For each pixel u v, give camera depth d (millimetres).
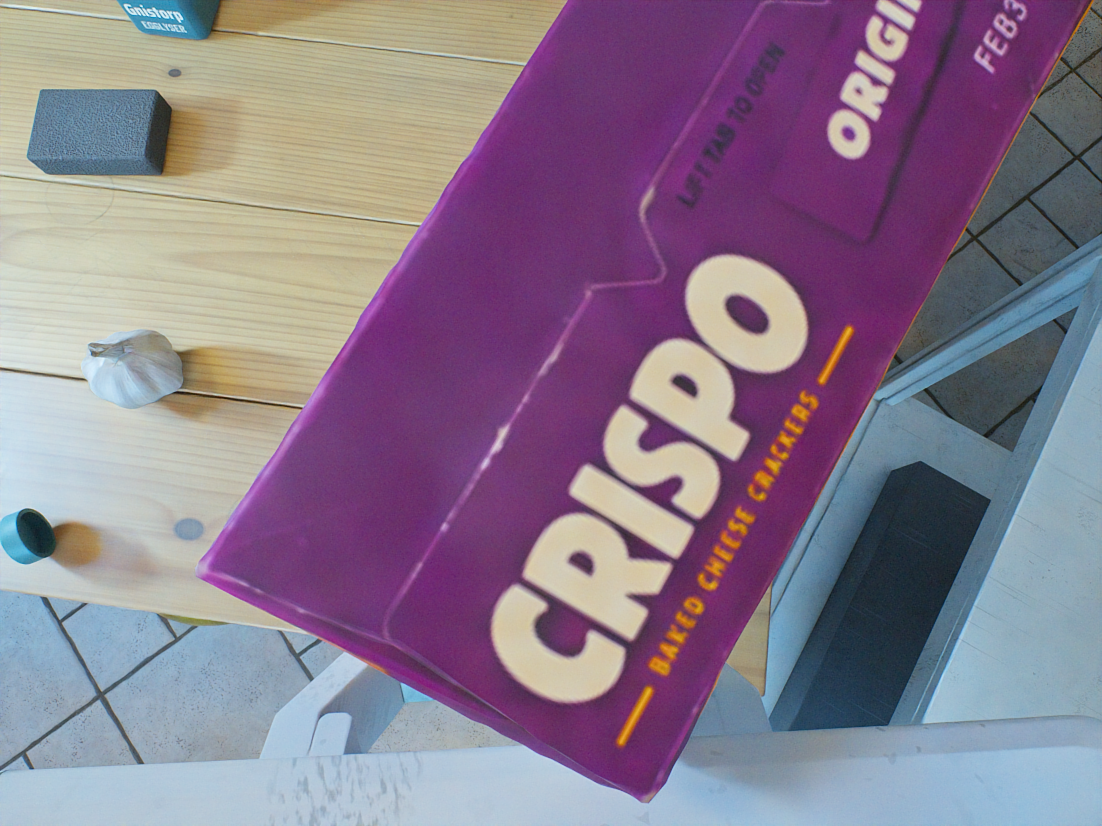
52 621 1294
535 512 84
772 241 90
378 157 551
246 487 491
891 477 1194
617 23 87
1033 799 99
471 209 84
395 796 103
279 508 79
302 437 80
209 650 1284
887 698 1035
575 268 86
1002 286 1456
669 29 89
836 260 92
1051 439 620
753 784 103
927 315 1440
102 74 567
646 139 88
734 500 89
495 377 84
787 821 98
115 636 1289
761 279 90
